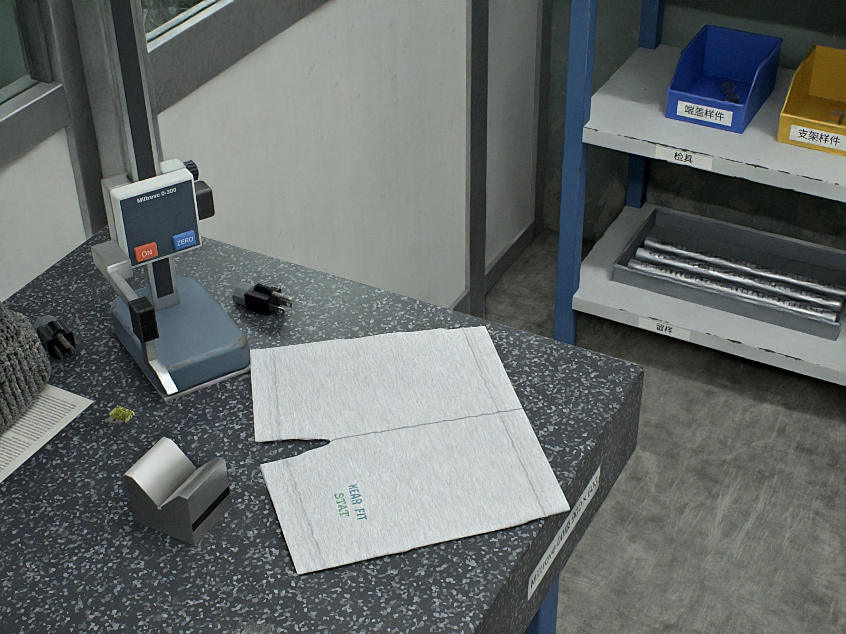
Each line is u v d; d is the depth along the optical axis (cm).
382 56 200.5
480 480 107.3
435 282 241.9
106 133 148.7
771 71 235.9
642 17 254.5
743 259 260.9
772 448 236.6
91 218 155.1
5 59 296.1
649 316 246.1
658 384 252.0
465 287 255.4
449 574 99.5
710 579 211.2
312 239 196.3
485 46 231.2
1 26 292.3
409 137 216.2
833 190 214.4
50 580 99.6
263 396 116.6
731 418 243.5
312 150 189.3
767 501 225.5
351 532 102.7
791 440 238.2
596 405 115.5
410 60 209.2
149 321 108.3
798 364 235.4
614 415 114.8
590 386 117.7
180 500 100.0
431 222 233.1
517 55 261.0
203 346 117.4
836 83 235.7
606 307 249.4
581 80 226.0
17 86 144.3
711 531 219.9
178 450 105.0
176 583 99.2
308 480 107.6
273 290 126.7
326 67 186.5
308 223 193.9
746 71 242.7
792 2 243.4
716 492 227.5
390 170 213.2
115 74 108.0
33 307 129.0
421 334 123.7
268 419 114.0
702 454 235.5
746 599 207.6
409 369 119.0
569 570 213.2
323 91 187.6
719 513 223.3
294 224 190.3
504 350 122.2
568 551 113.1
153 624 95.9
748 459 234.3
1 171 141.4
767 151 222.9
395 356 120.9
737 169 220.8
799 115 232.8
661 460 234.4
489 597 97.6
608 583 210.8
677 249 260.1
